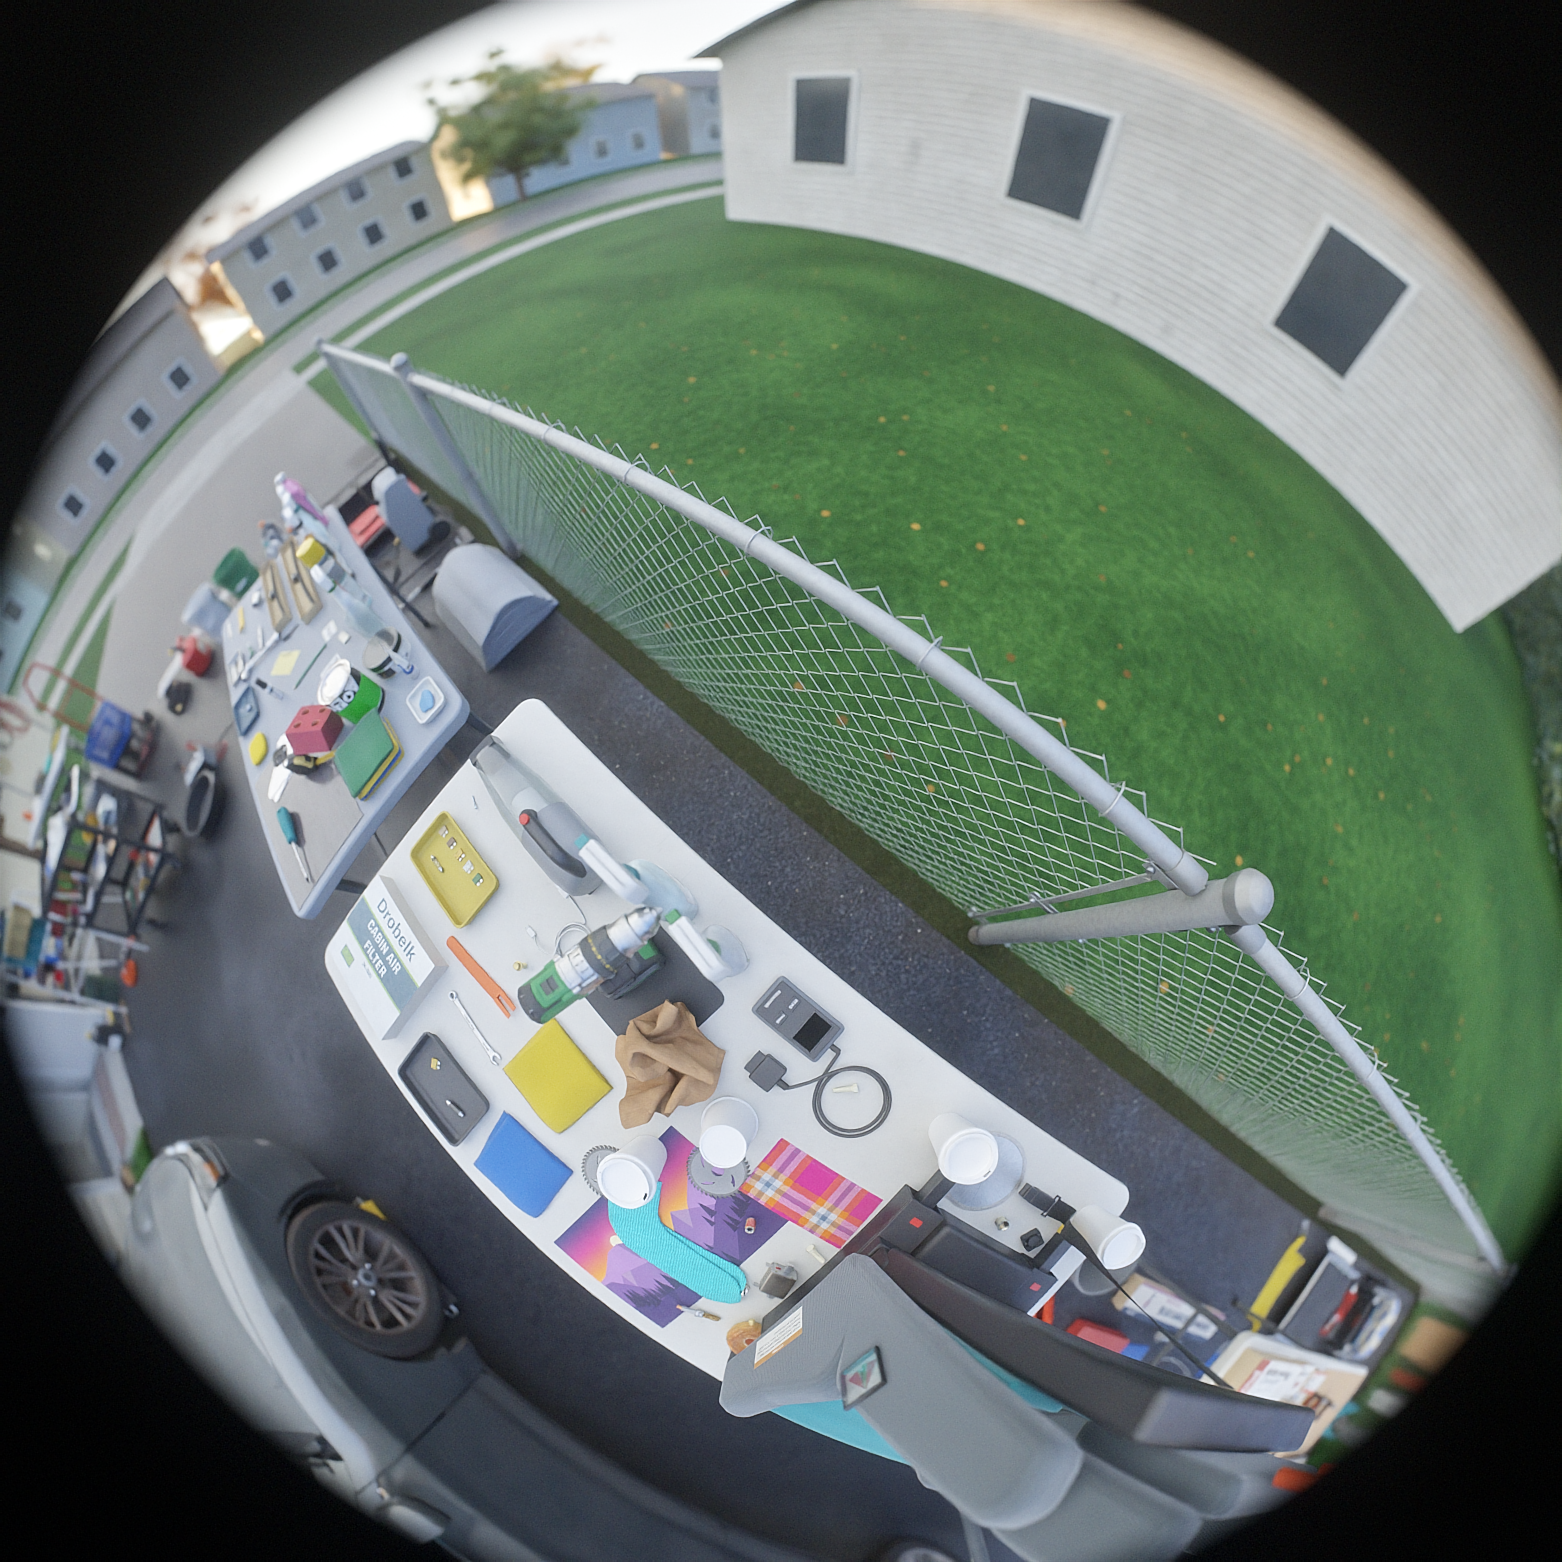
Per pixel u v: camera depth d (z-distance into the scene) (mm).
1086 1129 1270
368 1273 727
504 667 1720
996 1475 108
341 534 1049
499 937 726
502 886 753
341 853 750
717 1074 663
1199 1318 895
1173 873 524
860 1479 738
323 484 2266
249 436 3013
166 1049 1006
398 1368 482
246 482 2509
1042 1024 1386
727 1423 855
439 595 1703
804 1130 657
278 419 3006
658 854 783
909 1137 656
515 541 1817
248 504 2338
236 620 957
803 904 1490
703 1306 542
